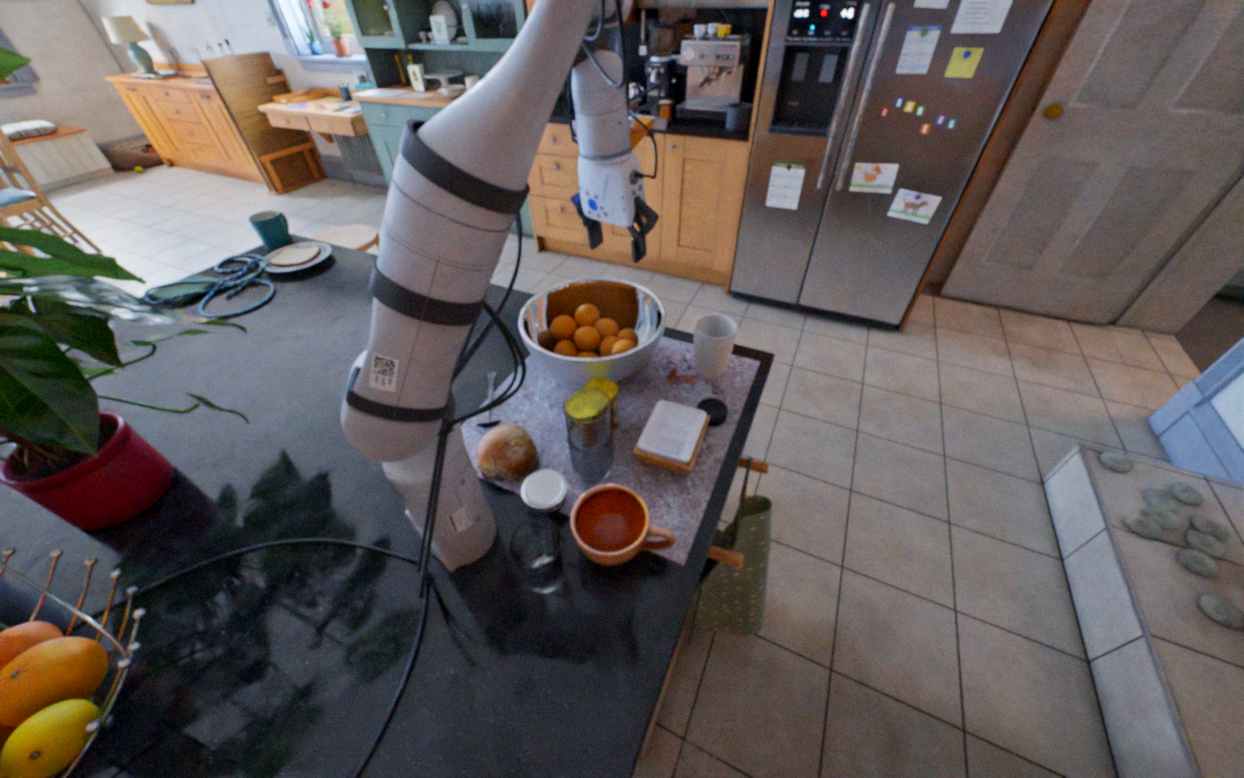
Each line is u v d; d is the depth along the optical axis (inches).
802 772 44.98
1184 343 92.73
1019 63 63.93
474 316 15.40
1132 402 80.89
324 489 28.76
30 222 140.27
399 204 12.70
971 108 68.93
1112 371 87.04
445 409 17.39
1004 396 82.84
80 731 16.80
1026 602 56.28
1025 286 99.14
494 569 24.59
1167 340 93.58
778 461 73.31
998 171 94.09
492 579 24.18
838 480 70.31
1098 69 76.06
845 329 99.30
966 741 46.43
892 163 77.45
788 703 49.22
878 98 72.96
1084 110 79.26
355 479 29.27
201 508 27.95
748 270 100.92
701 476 28.71
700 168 96.29
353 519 27.10
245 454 31.07
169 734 19.53
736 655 52.79
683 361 37.18
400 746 19.02
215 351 39.93
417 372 15.55
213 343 40.83
